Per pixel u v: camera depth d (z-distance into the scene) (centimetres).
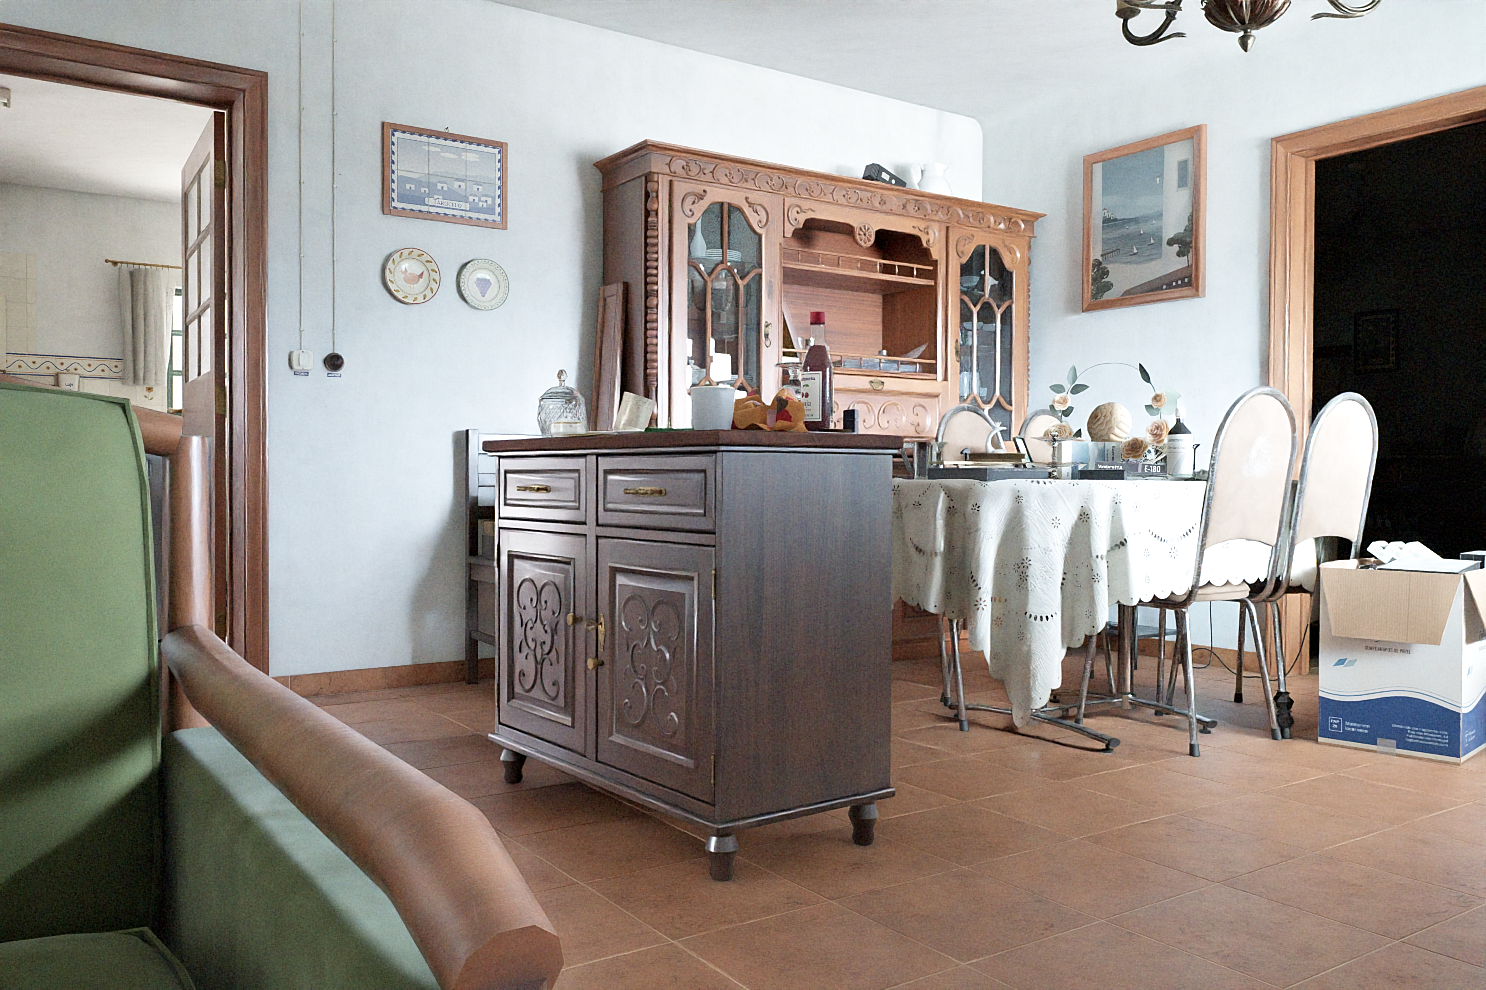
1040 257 555.2
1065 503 302.0
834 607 236.3
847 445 235.2
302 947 65.5
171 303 764.5
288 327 401.3
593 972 182.7
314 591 407.4
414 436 426.4
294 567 403.6
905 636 487.8
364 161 414.8
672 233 438.0
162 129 606.3
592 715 257.6
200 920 90.4
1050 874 228.5
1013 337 540.6
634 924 202.2
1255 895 217.8
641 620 240.9
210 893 87.1
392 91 420.0
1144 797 283.8
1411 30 416.0
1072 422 540.2
